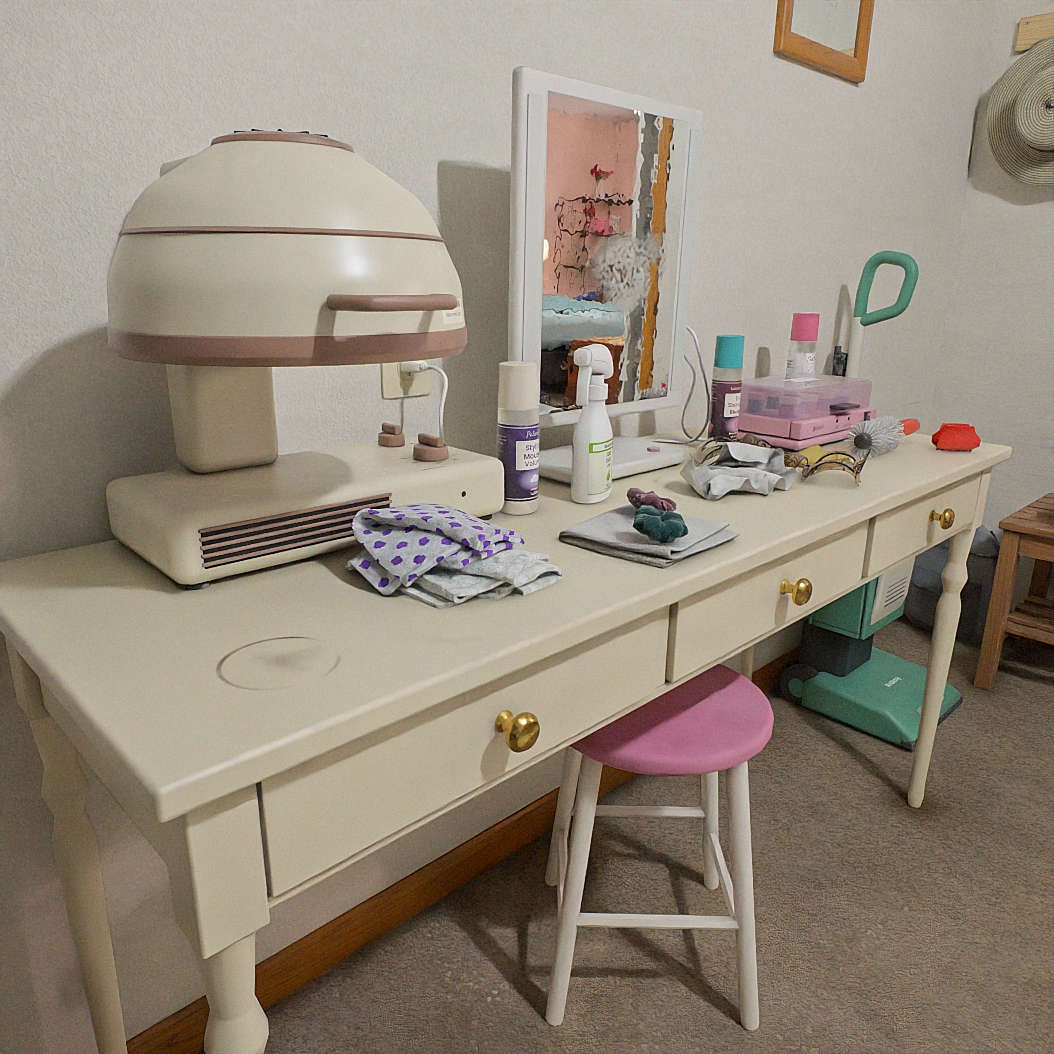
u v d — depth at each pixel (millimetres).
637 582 781
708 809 1365
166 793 462
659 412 1556
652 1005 1205
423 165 1078
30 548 851
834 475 1220
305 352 595
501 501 972
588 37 1228
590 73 1246
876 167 1939
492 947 1306
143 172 847
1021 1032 1168
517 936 1329
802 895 1424
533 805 1543
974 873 1482
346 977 1247
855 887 1444
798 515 1010
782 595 997
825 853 1529
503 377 954
